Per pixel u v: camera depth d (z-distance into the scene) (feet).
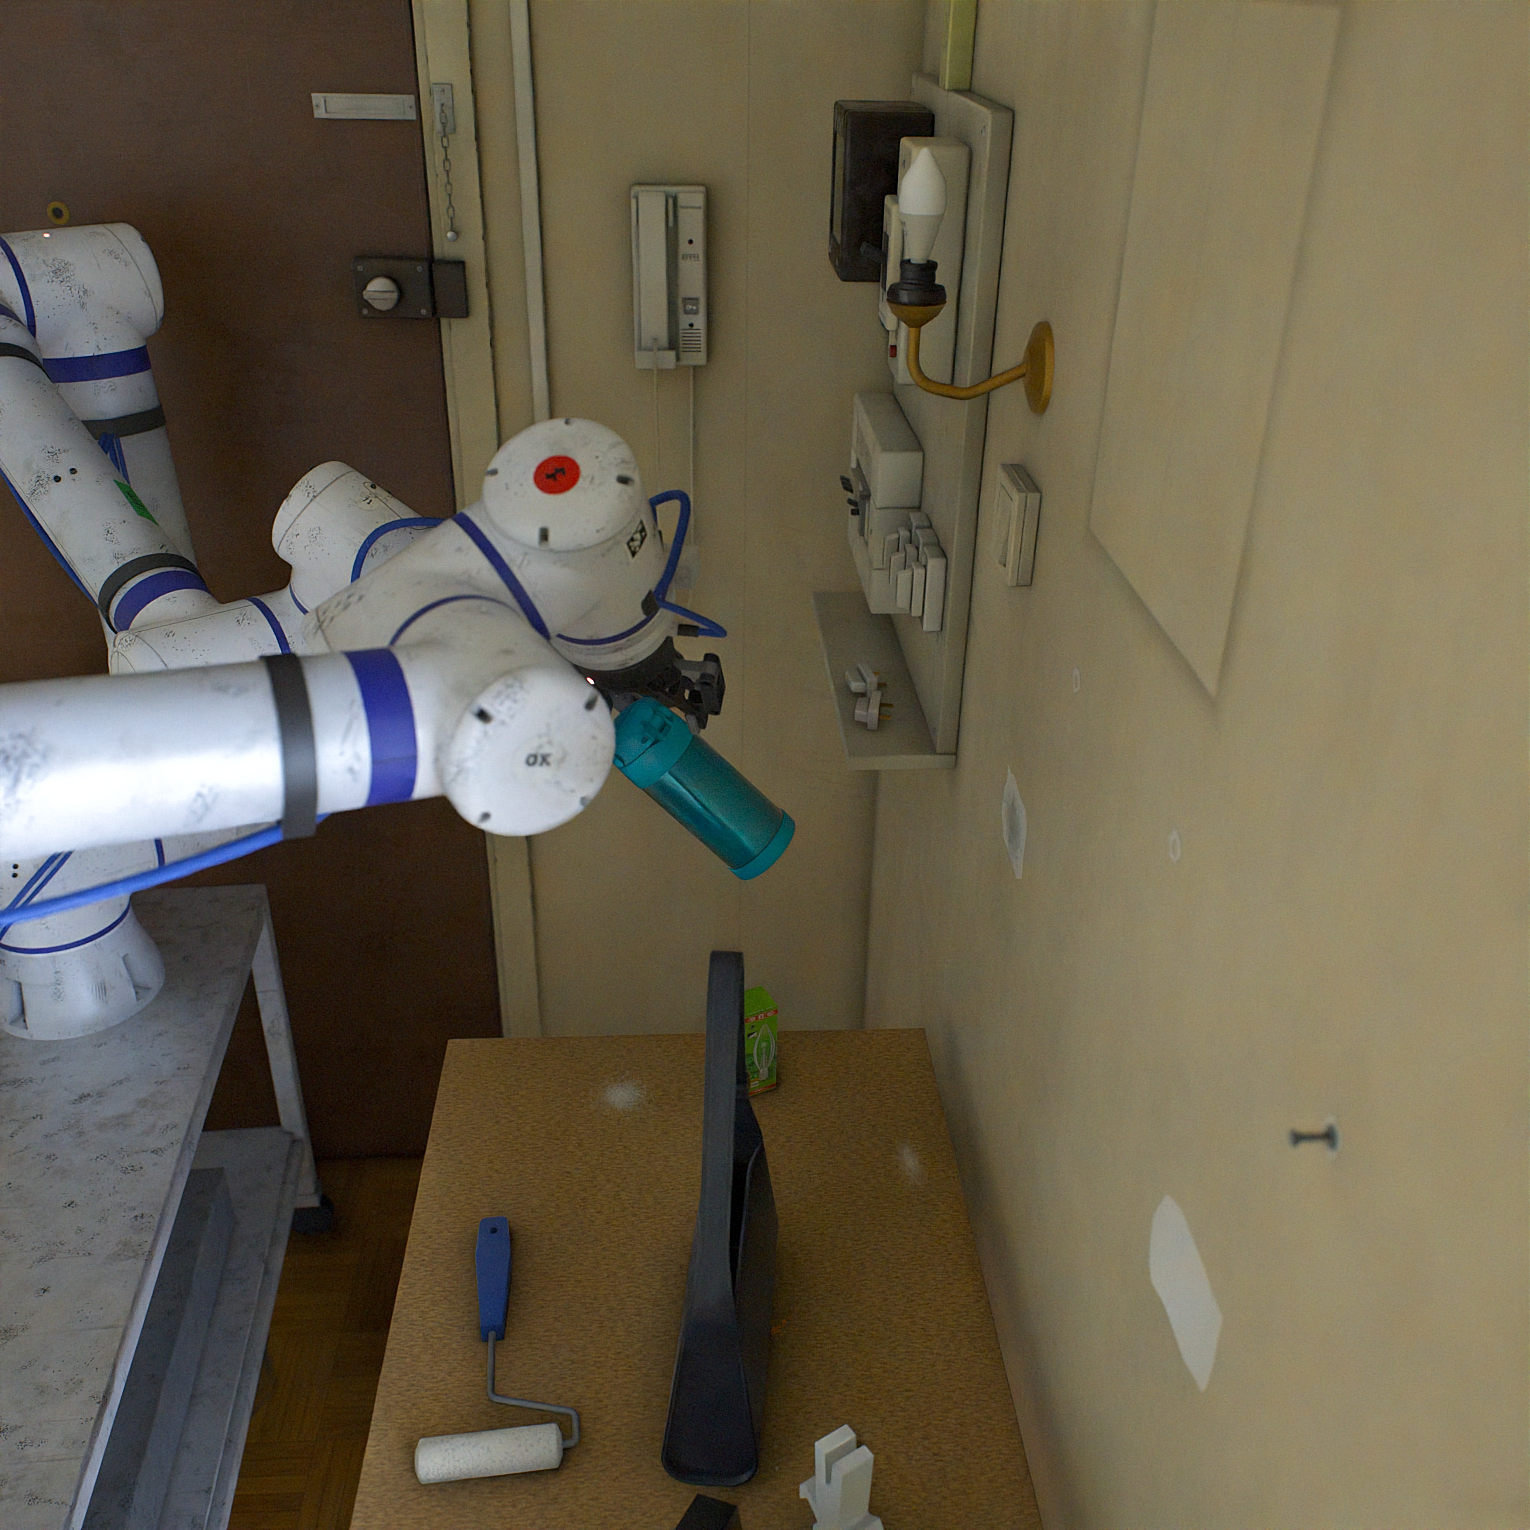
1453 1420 1.857
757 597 6.668
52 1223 4.912
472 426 6.174
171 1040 5.742
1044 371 3.746
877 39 5.592
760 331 6.094
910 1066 5.163
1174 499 2.849
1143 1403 3.118
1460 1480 1.842
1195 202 2.713
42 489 4.441
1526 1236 1.690
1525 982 1.685
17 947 5.605
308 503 4.083
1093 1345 3.496
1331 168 2.153
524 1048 5.207
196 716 2.414
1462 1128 1.826
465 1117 4.894
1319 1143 2.237
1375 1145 2.056
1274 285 2.362
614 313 6.022
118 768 2.349
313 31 5.461
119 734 2.354
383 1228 7.715
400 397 6.133
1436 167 1.857
